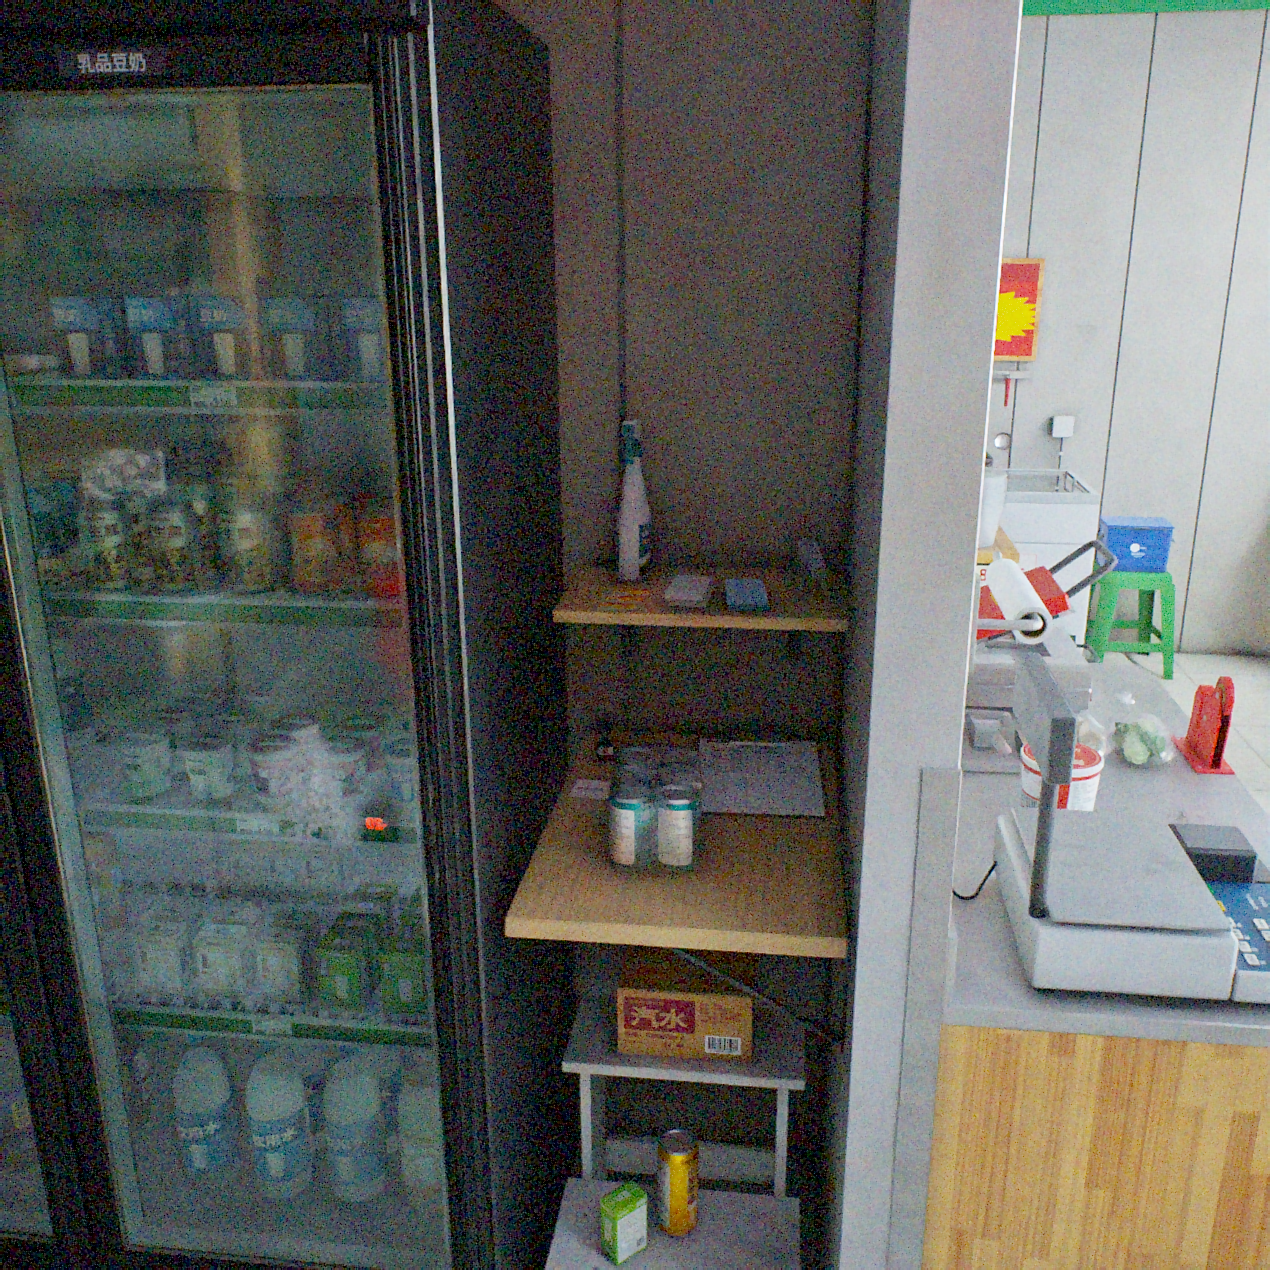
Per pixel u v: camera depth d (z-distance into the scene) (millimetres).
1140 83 4811
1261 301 4998
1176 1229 1616
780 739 2182
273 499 1818
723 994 1952
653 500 2122
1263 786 4138
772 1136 2501
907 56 1188
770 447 2068
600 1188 2059
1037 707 1539
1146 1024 1525
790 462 2072
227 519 1585
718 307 2008
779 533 2112
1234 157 4849
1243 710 4808
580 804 1957
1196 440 5197
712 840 1836
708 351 2032
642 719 2252
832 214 1942
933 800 1418
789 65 1883
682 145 1938
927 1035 1515
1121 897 1581
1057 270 5060
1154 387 5153
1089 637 5216
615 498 2129
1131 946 1531
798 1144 2498
